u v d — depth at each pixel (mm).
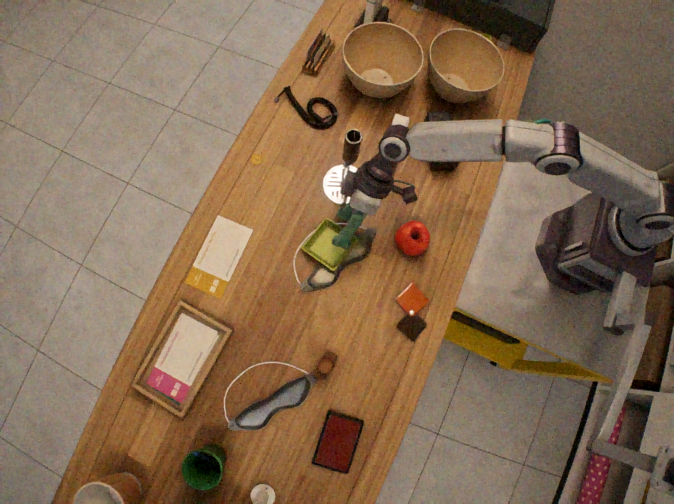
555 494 1555
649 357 1425
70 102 1887
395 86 833
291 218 856
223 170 873
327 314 808
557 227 960
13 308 1593
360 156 906
